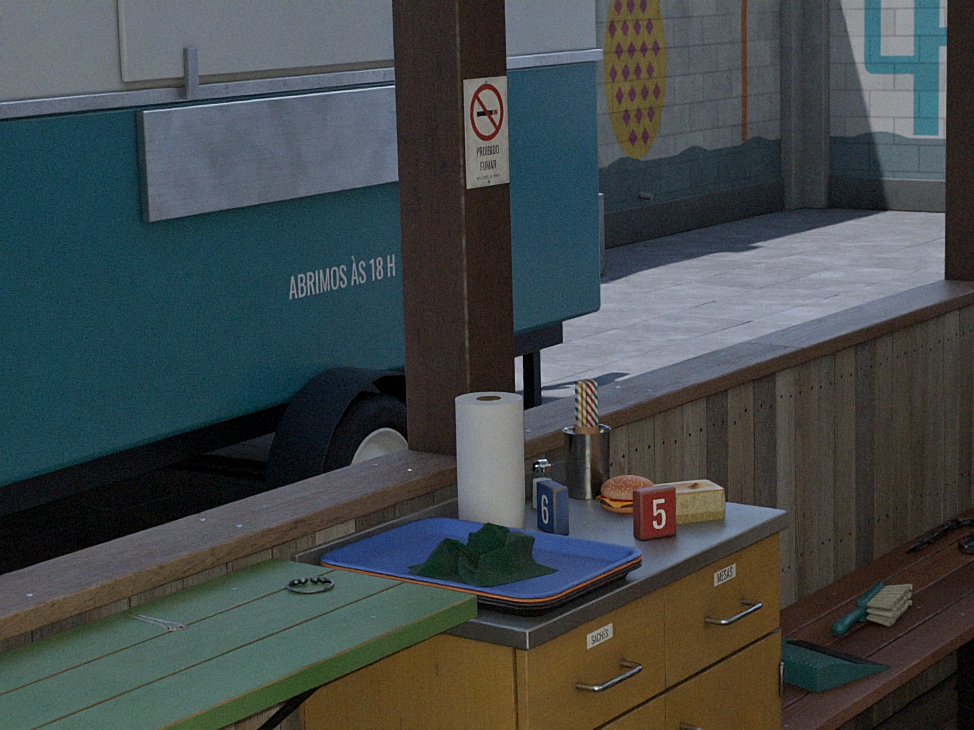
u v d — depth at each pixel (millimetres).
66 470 5769
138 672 2685
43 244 5423
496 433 3406
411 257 3614
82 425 5594
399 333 6789
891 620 4405
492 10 3551
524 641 2979
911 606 4533
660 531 3434
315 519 3274
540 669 3028
